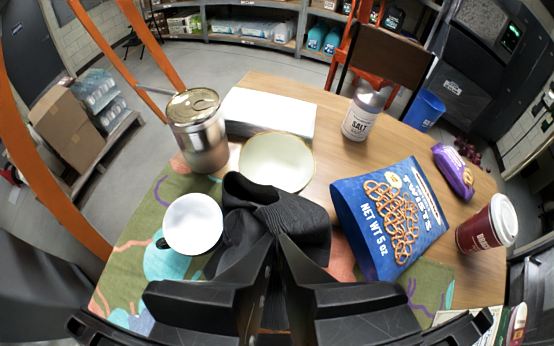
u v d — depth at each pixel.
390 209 0.219
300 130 0.309
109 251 0.586
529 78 0.640
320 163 0.323
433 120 1.238
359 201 0.220
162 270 0.222
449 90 1.205
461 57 0.933
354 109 0.307
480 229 0.197
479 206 0.298
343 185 0.234
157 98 1.503
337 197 0.232
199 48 2.031
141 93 0.966
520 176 1.436
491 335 0.074
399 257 0.194
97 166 1.004
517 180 1.379
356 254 0.215
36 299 0.229
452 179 0.305
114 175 1.096
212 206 0.248
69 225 0.392
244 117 0.317
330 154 0.334
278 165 0.302
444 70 1.102
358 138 0.346
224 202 0.251
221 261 0.179
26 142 0.210
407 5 1.272
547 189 1.152
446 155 0.311
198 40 2.182
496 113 1.260
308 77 1.736
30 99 1.218
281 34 1.777
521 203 1.183
